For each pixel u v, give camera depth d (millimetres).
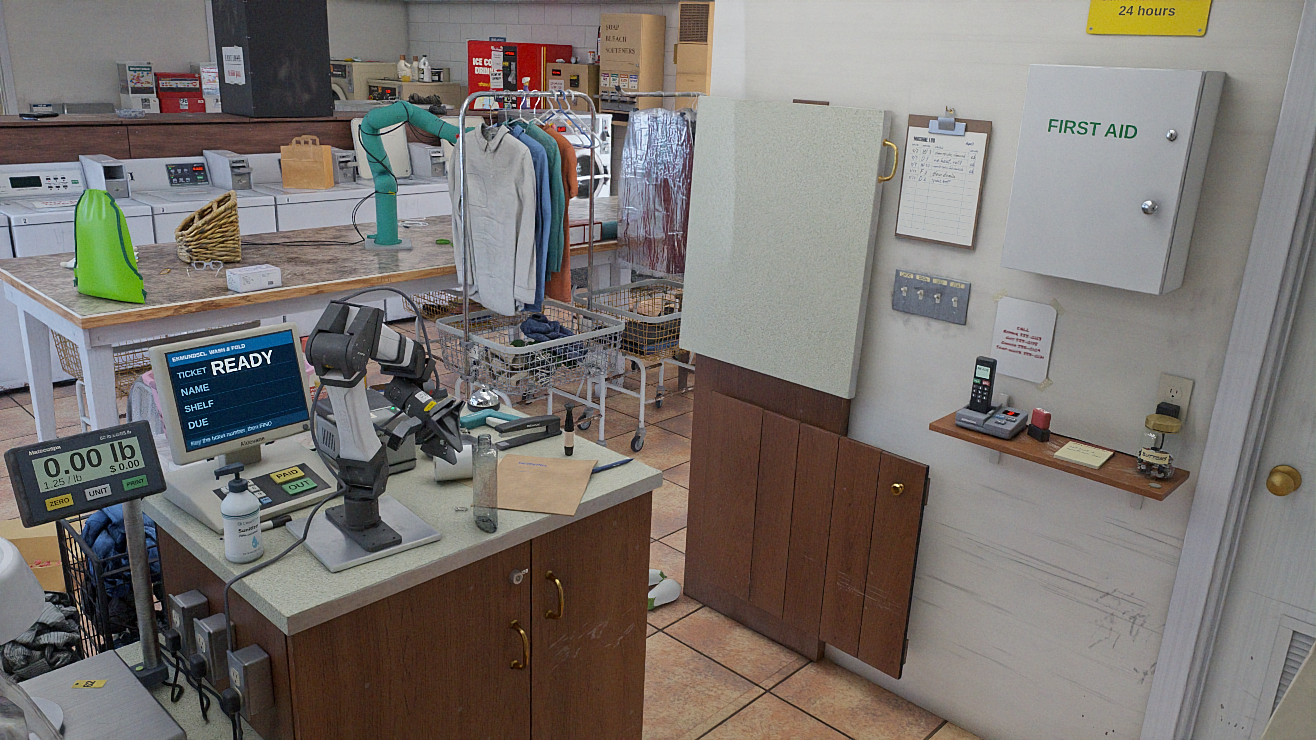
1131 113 2066
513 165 3850
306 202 5962
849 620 2908
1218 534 2237
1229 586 2335
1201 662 2375
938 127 2508
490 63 9508
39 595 1635
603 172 7663
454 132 4456
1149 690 2434
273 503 1961
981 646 2738
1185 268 2193
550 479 2173
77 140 5573
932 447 2723
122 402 5030
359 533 1856
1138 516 2370
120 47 9395
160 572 2072
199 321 3665
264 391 2039
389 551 1825
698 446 3279
